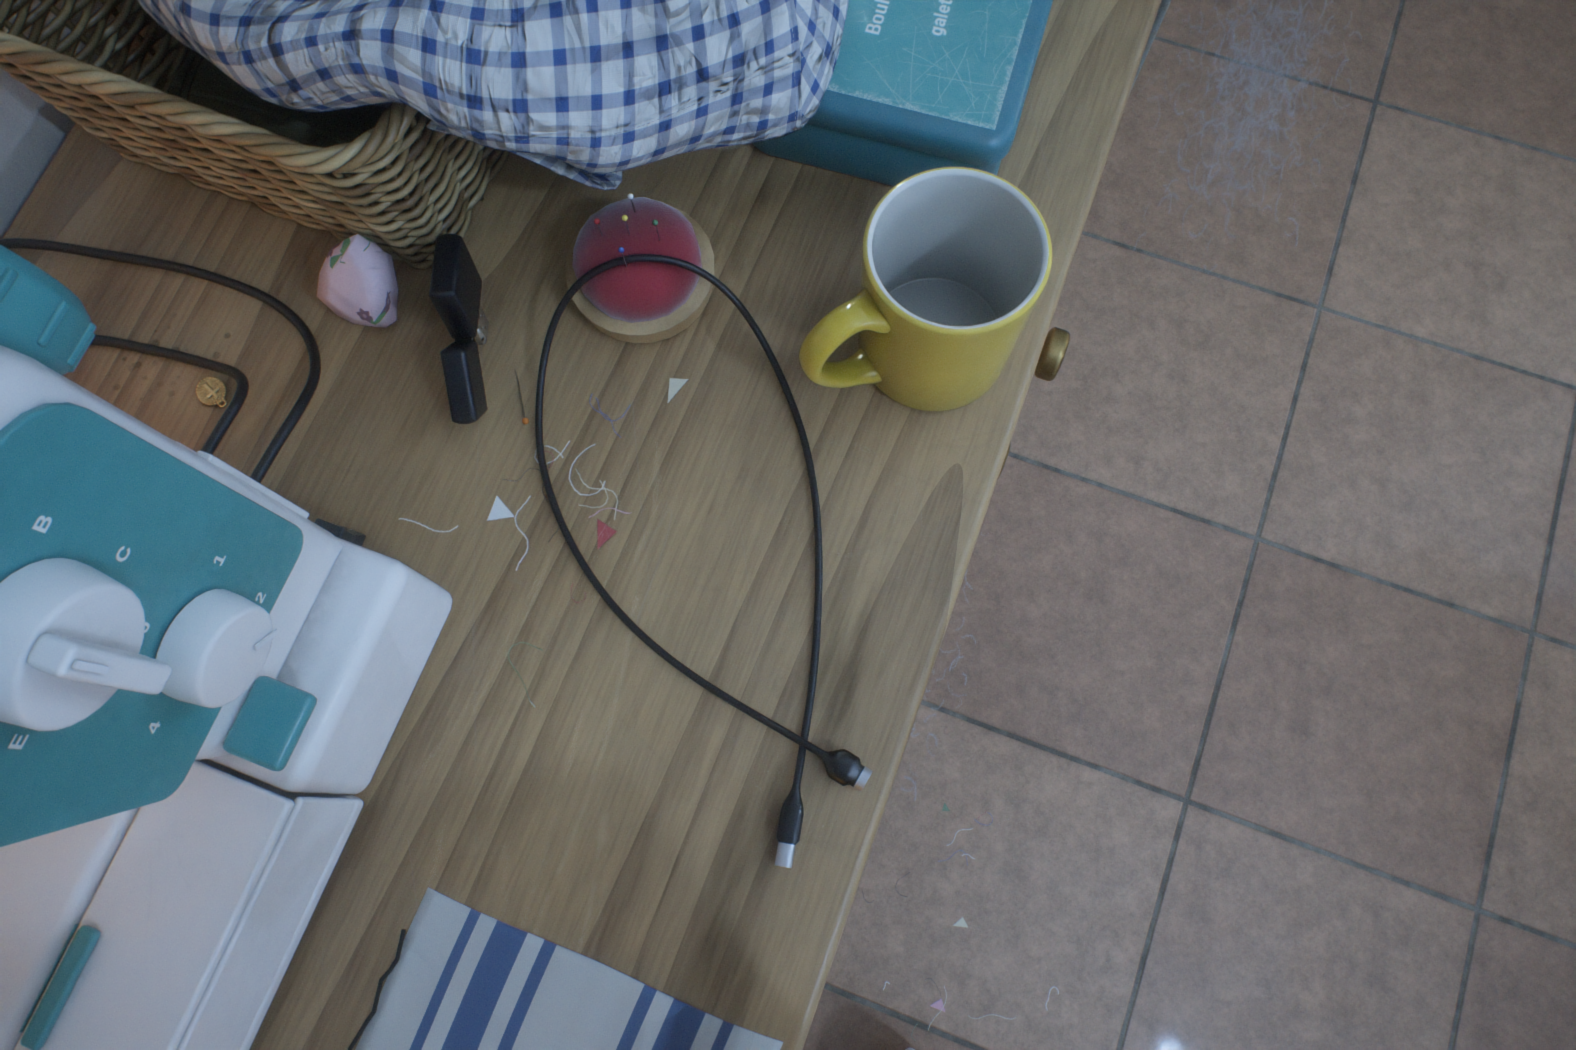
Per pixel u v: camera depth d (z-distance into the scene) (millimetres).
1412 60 1448
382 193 470
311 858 437
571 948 461
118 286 552
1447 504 1279
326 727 414
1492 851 1172
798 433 519
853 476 516
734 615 499
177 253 557
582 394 531
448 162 503
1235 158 1413
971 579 1266
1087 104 570
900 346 461
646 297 504
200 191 566
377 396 532
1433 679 1223
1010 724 1219
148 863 399
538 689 491
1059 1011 1137
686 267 501
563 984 456
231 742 381
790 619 498
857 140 526
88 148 575
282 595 390
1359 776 1196
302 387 535
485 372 535
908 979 1148
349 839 475
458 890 468
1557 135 1412
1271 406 1317
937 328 432
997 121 501
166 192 567
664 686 490
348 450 525
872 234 445
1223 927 1156
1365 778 1195
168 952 390
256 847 399
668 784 479
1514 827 1178
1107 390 1327
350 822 462
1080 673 1233
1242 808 1189
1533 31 1457
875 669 491
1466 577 1255
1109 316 1354
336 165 434
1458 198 1390
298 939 452
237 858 398
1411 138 1416
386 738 468
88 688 278
